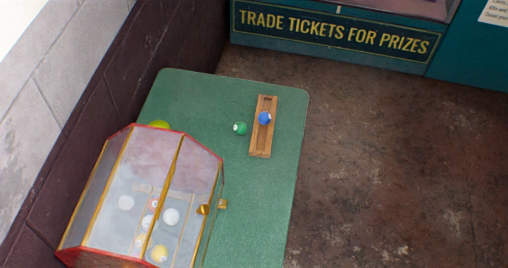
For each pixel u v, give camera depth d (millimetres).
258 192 1134
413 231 1905
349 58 2501
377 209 1963
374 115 2297
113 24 1022
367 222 1922
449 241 1882
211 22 2095
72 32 840
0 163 683
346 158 2123
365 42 2370
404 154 2155
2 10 620
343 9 2224
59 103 842
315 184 2026
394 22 2229
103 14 959
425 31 2228
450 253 1848
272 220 1089
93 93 986
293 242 1849
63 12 792
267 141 1206
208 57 2177
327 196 1991
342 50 2460
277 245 1050
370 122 2267
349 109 2312
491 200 2019
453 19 2128
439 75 2461
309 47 2488
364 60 2491
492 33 2146
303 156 2116
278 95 1339
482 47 2232
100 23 953
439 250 1855
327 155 2127
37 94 759
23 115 727
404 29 2245
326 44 2436
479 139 2240
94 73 972
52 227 893
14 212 745
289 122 1278
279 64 2485
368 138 2203
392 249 1849
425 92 2421
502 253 1856
